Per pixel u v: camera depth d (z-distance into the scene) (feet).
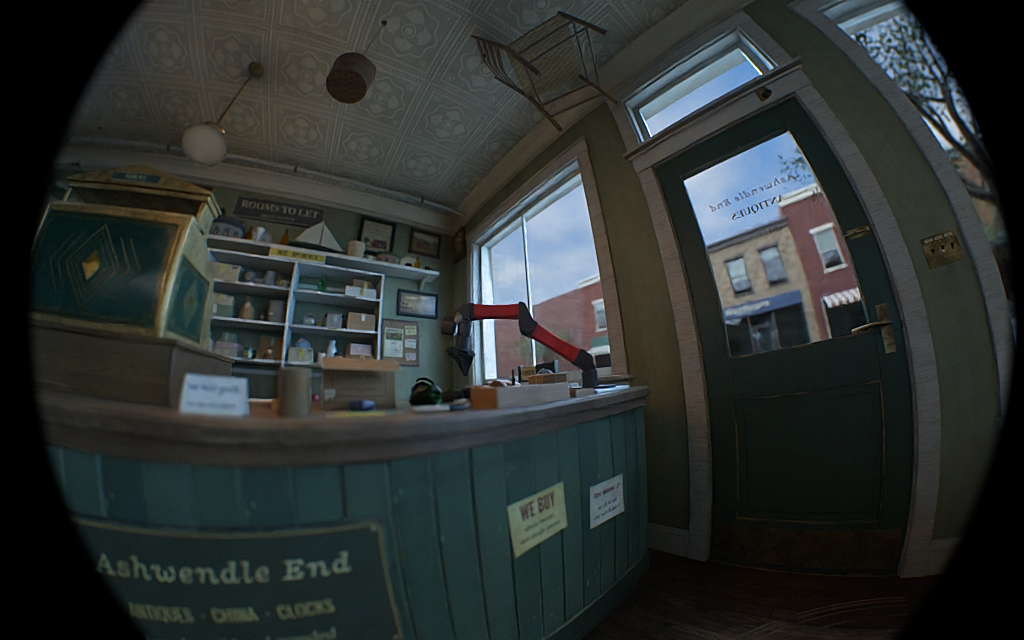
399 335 9.120
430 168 8.258
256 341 6.148
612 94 5.151
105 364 0.622
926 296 1.271
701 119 3.609
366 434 1.313
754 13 2.467
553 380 3.704
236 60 3.013
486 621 1.458
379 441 1.377
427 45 4.303
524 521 1.891
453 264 11.151
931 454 0.969
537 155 7.305
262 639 0.583
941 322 1.104
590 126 5.797
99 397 0.554
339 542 1.088
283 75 3.922
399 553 1.301
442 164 8.154
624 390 3.010
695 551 3.040
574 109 6.091
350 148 6.770
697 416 3.531
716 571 2.580
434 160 7.929
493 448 1.903
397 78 4.967
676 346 4.005
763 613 1.539
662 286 4.288
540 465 2.134
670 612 2.113
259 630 0.601
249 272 5.640
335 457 1.224
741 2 2.535
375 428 1.352
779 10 2.090
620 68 4.877
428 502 1.513
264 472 0.992
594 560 2.253
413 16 3.593
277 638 0.638
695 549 3.051
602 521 2.423
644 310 4.524
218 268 5.008
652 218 4.430
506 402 2.107
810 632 0.971
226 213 5.877
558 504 2.138
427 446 1.571
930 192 1.096
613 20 3.876
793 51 2.172
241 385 1.137
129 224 0.802
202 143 2.643
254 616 0.626
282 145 5.871
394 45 4.137
